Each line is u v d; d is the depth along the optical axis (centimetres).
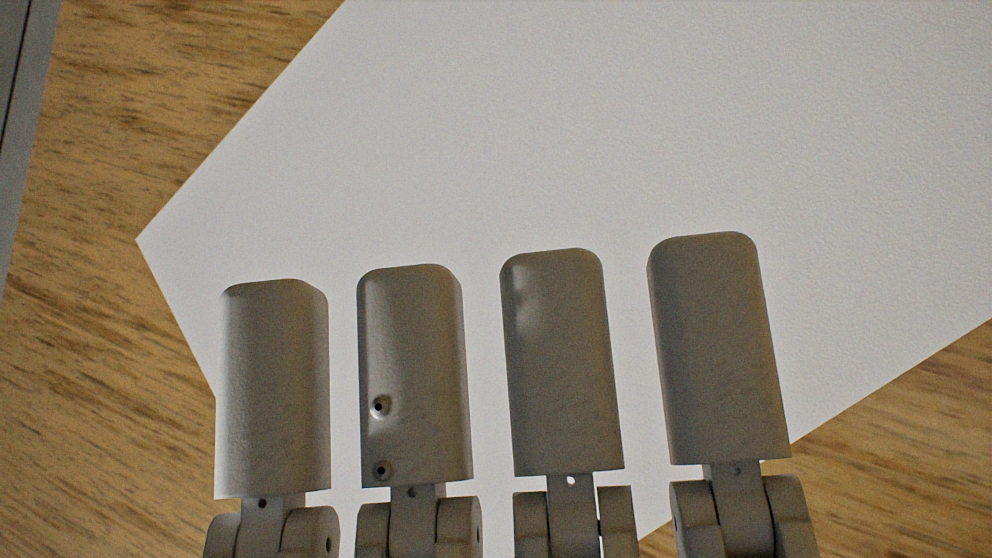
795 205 18.9
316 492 25.5
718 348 8.6
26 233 34.3
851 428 18.6
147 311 30.4
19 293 34.4
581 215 21.6
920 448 17.9
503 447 22.4
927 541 17.7
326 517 9.3
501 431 22.4
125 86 31.6
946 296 17.4
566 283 9.0
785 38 19.2
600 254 21.3
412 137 24.3
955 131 17.4
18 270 34.5
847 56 18.5
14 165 161.9
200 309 28.4
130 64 31.5
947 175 17.5
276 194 26.9
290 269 26.5
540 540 8.3
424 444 8.8
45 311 33.4
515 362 9.0
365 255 25.0
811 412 18.6
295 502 9.5
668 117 20.5
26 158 160.1
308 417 9.3
